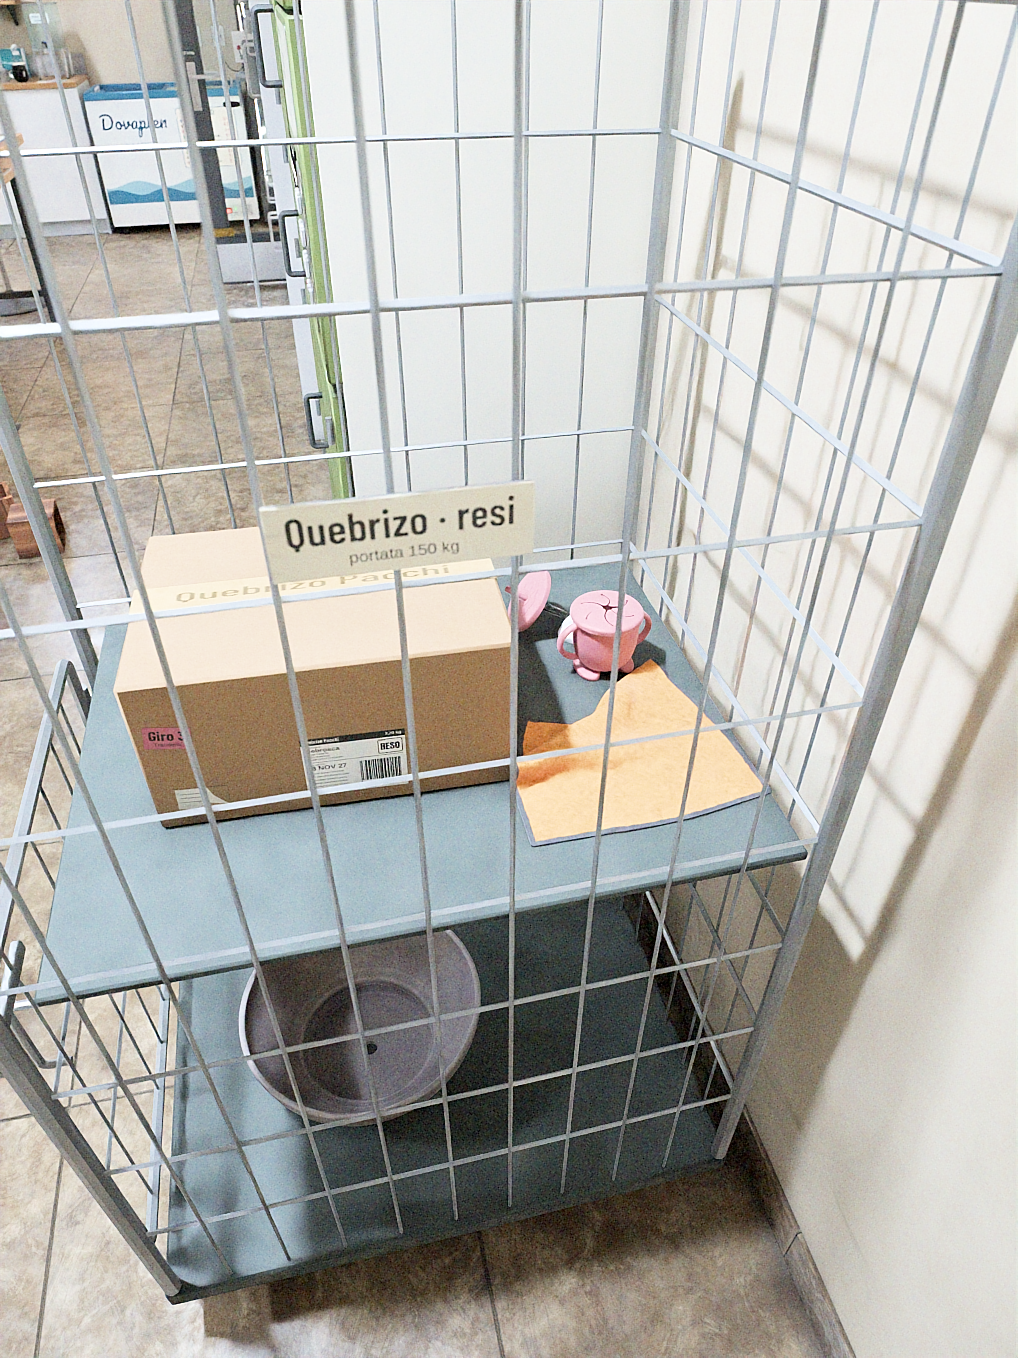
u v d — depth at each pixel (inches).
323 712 32.80
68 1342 47.85
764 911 48.34
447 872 33.34
